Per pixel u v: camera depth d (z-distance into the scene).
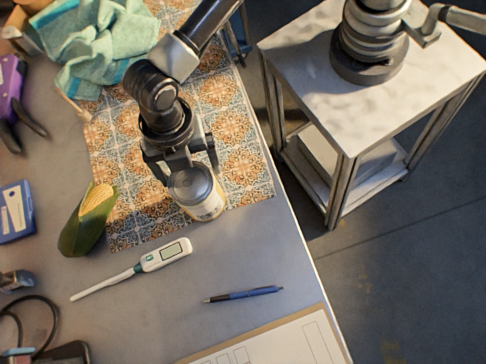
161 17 0.898
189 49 0.432
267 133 1.769
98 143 0.813
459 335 1.416
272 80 1.129
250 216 0.724
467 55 0.936
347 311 1.490
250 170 0.751
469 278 1.472
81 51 0.849
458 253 1.504
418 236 1.543
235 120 0.790
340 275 1.535
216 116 0.798
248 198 0.734
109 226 0.752
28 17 0.931
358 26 0.817
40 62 0.904
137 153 0.794
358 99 0.937
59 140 0.830
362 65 0.910
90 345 0.687
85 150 0.814
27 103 0.871
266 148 0.763
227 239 0.715
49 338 0.685
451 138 1.652
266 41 1.023
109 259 0.732
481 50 1.762
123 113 0.828
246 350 0.648
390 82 0.940
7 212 0.776
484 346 1.395
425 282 1.487
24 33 0.868
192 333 0.671
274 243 0.702
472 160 1.611
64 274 0.734
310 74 0.975
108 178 0.785
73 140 0.825
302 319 0.652
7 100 0.836
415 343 1.426
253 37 1.944
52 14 0.916
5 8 0.940
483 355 1.387
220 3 0.435
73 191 0.787
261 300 0.674
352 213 1.605
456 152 1.630
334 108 0.937
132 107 0.830
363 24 0.810
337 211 1.320
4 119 0.836
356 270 1.533
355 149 0.898
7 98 0.838
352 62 0.919
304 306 0.662
